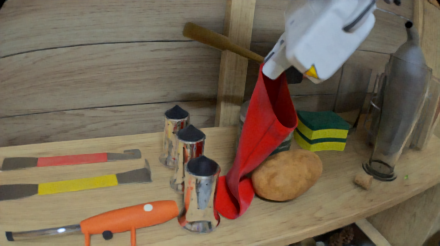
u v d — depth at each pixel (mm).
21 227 311
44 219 335
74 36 461
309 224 384
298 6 313
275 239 358
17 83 453
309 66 220
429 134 573
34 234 294
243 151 348
